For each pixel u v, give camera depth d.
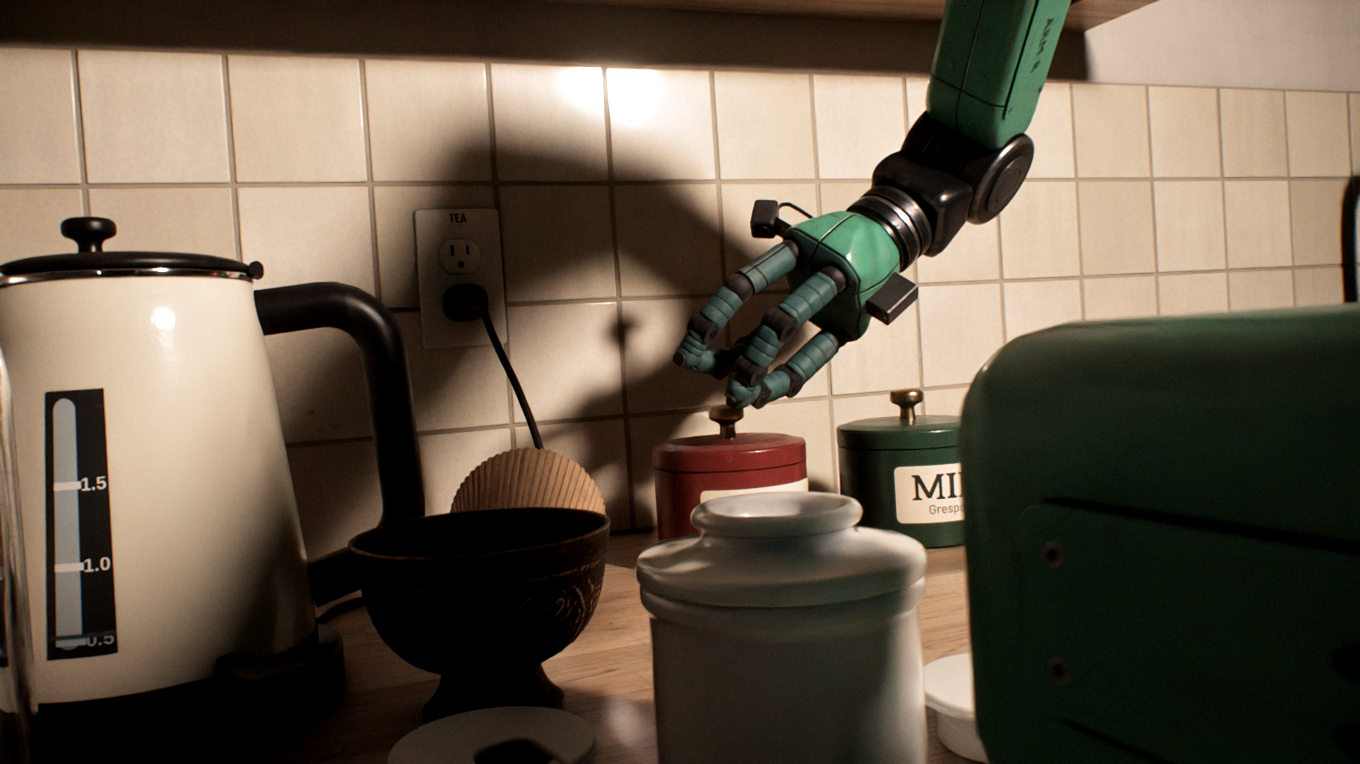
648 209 0.888
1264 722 0.110
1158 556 0.122
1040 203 1.031
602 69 0.875
